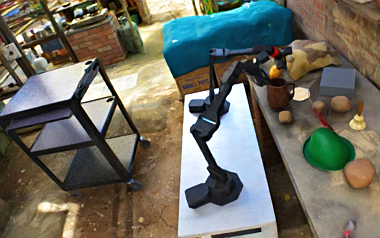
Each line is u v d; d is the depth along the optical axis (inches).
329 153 44.81
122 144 97.41
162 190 86.91
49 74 78.92
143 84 144.26
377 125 50.35
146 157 100.43
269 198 49.01
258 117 84.89
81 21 159.81
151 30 209.33
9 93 102.80
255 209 47.88
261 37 101.64
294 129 54.56
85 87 69.85
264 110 61.17
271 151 90.18
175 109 120.23
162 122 114.71
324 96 60.40
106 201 87.69
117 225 79.53
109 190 91.26
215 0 159.30
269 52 61.82
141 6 215.46
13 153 120.69
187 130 68.79
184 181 56.28
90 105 87.89
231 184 50.63
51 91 69.01
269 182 80.90
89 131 69.62
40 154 74.71
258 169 54.72
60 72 77.89
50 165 108.10
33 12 147.04
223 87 43.99
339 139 45.53
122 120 122.15
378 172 42.55
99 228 79.76
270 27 99.98
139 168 96.72
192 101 74.58
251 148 59.56
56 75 76.85
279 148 52.69
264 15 97.31
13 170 110.49
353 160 42.12
